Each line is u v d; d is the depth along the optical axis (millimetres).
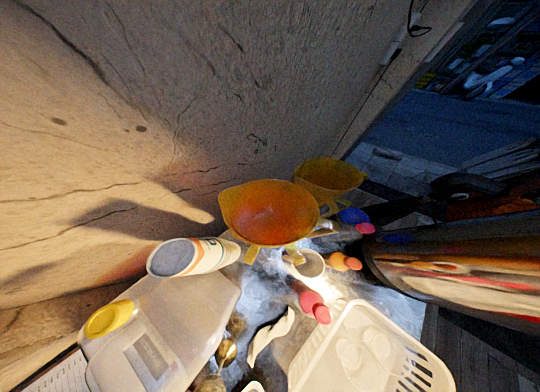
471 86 4054
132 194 252
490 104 4013
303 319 328
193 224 498
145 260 440
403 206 623
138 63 150
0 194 147
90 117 153
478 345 790
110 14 120
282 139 523
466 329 831
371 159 2034
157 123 202
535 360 753
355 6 313
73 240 235
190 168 305
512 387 694
